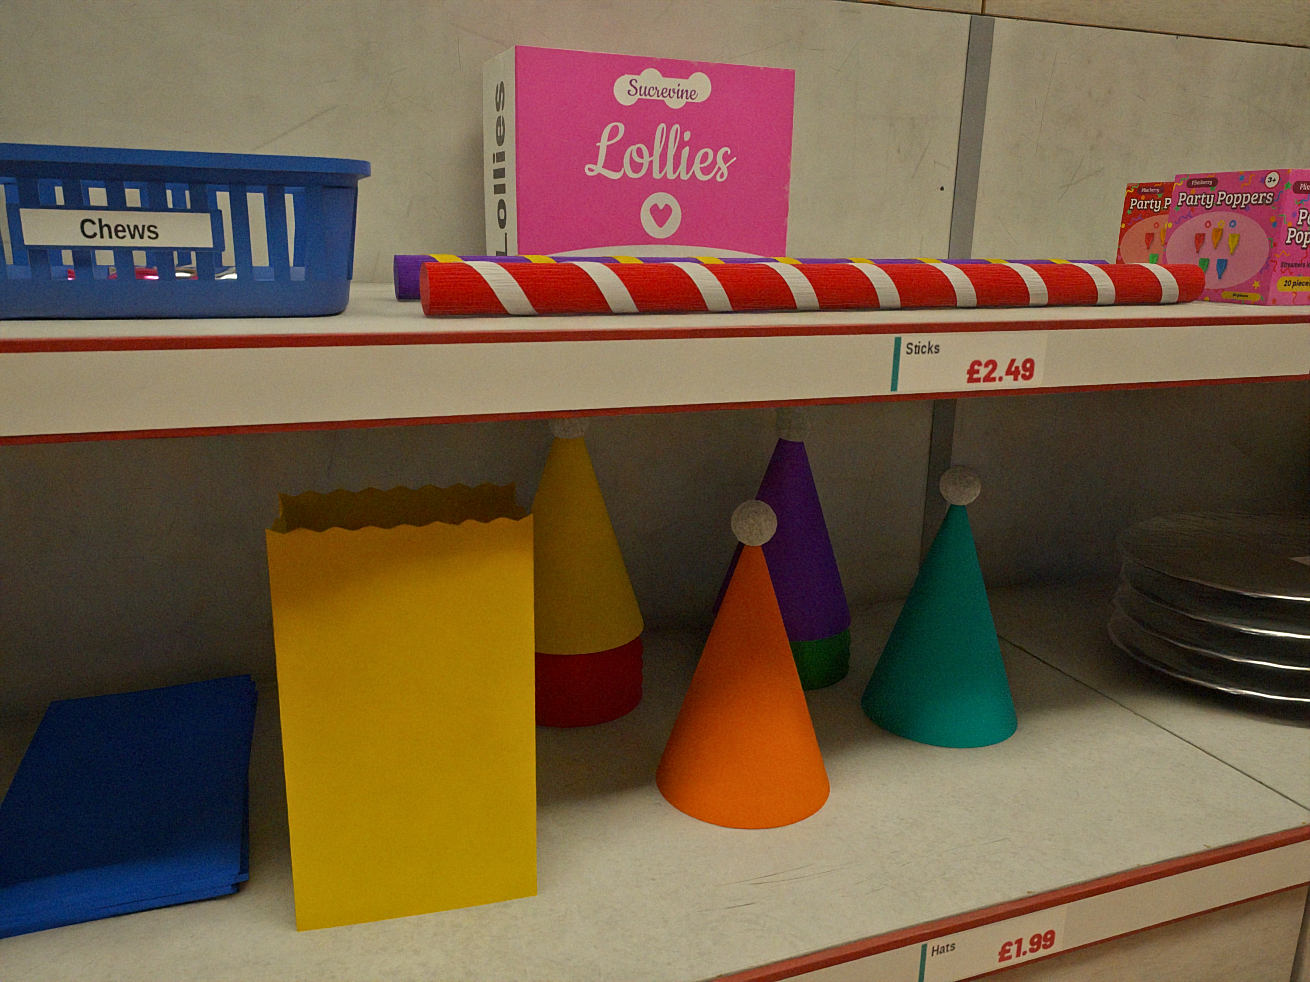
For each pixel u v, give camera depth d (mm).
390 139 714
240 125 679
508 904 529
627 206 677
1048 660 843
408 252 736
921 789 645
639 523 857
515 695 503
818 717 736
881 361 498
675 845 581
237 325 428
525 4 724
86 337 375
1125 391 1013
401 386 418
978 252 911
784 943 504
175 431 392
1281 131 1001
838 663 790
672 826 600
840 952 500
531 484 814
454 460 786
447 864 517
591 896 536
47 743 645
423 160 725
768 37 793
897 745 699
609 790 636
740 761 600
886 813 617
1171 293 648
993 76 872
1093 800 637
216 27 660
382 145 713
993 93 876
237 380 395
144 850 541
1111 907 562
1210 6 934
